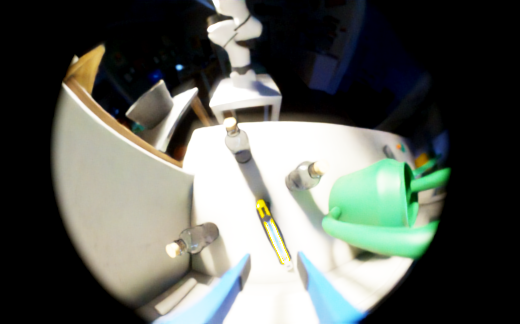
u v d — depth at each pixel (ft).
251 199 0.524
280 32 7.102
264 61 10.507
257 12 4.384
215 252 0.374
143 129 0.944
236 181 0.582
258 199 0.520
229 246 0.396
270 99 1.442
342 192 0.346
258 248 0.381
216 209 0.510
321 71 4.242
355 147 0.571
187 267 0.276
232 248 0.389
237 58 1.078
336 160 0.555
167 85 6.669
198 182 0.600
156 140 0.743
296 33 6.713
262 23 6.140
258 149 0.667
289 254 0.305
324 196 0.466
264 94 1.430
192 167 0.658
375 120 3.853
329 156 0.578
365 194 0.197
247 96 1.444
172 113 0.927
